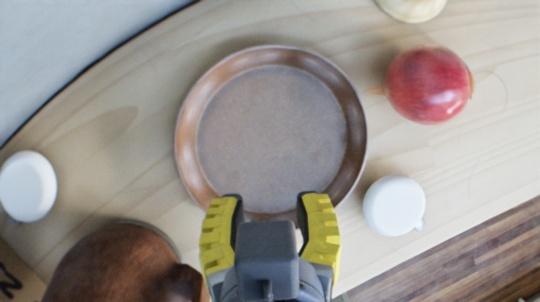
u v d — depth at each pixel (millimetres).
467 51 311
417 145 354
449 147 368
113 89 210
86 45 150
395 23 273
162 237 281
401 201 348
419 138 351
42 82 147
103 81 201
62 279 176
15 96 129
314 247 177
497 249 1689
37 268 250
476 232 1585
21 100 142
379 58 289
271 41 246
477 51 314
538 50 332
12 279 214
